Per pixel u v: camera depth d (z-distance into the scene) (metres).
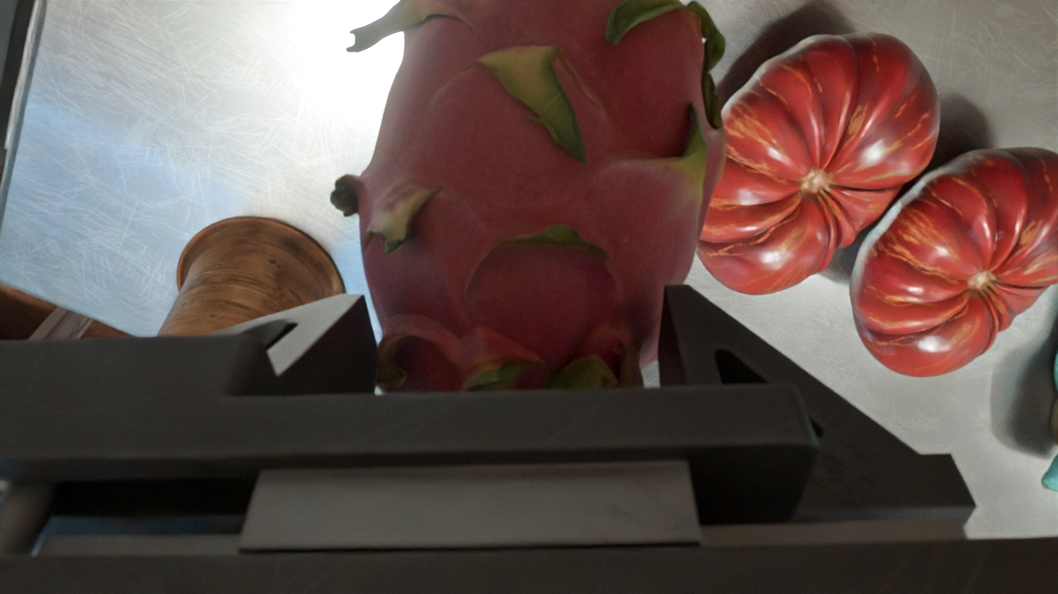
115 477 0.069
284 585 0.057
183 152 0.331
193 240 0.355
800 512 0.087
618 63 0.126
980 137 0.338
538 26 0.128
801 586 0.055
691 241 0.132
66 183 0.337
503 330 0.116
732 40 0.311
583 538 0.062
